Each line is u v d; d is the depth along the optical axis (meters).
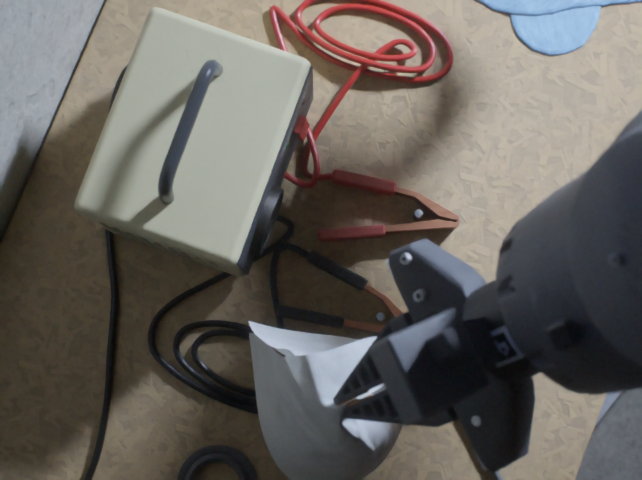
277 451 0.832
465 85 0.988
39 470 0.951
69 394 0.958
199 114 0.857
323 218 0.975
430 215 0.975
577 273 0.432
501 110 0.986
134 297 0.967
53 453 0.952
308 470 0.814
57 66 0.949
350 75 0.989
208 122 0.857
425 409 0.496
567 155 0.982
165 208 0.849
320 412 0.670
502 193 0.978
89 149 0.981
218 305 0.967
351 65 0.984
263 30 0.993
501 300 0.508
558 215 0.485
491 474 0.952
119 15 0.994
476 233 0.974
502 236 0.974
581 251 0.426
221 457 0.944
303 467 0.814
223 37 0.864
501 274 0.509
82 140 0.982
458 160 0.981
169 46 0.863
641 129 0.405
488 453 0.574
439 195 0.977
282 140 0.860
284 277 0.969
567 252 0.472
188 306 0.966
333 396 0.663
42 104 0.949
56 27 0.908
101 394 0.958
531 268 0.490
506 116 0.985
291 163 0.980
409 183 0.978
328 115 0.978
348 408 0.647
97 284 0.968
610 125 0.985
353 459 0.742
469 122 0.985
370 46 0.992
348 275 0.950
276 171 0.879
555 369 0.498
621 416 1.788
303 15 0.995
